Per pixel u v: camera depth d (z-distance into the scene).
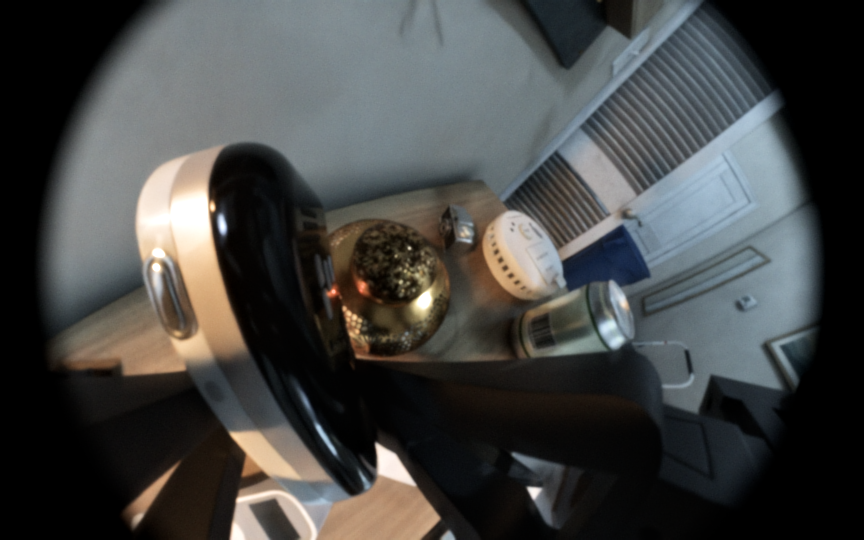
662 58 0.199
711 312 0.799
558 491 0.193
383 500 0.101
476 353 0.196
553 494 0.190
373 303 0.123
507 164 0.431
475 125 0.238
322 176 0.174
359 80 0.111
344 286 0.121
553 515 0.167
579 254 1.835
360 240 0.117
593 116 0.405
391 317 0.125
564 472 0.214
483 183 0.366
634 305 1.713
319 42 0.072
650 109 0.289
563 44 0.137
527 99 0.233
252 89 0.073
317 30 0.065
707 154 0.231
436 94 0.160
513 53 0.144
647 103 0.285
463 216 0.223
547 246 0.284
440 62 0.128
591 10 0.094
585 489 0.184
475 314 0.217
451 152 0.270
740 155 0.595
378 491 0.104
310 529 0.051
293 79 0.084
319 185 0.181
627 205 0.448
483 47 0.127
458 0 0.079
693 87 0.184
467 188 0.330
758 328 0.406
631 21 0.081
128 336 0.065
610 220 0.504
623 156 0.400
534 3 0.084
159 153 0.057
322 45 0.075
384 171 0.226
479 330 0.210
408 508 0.104
